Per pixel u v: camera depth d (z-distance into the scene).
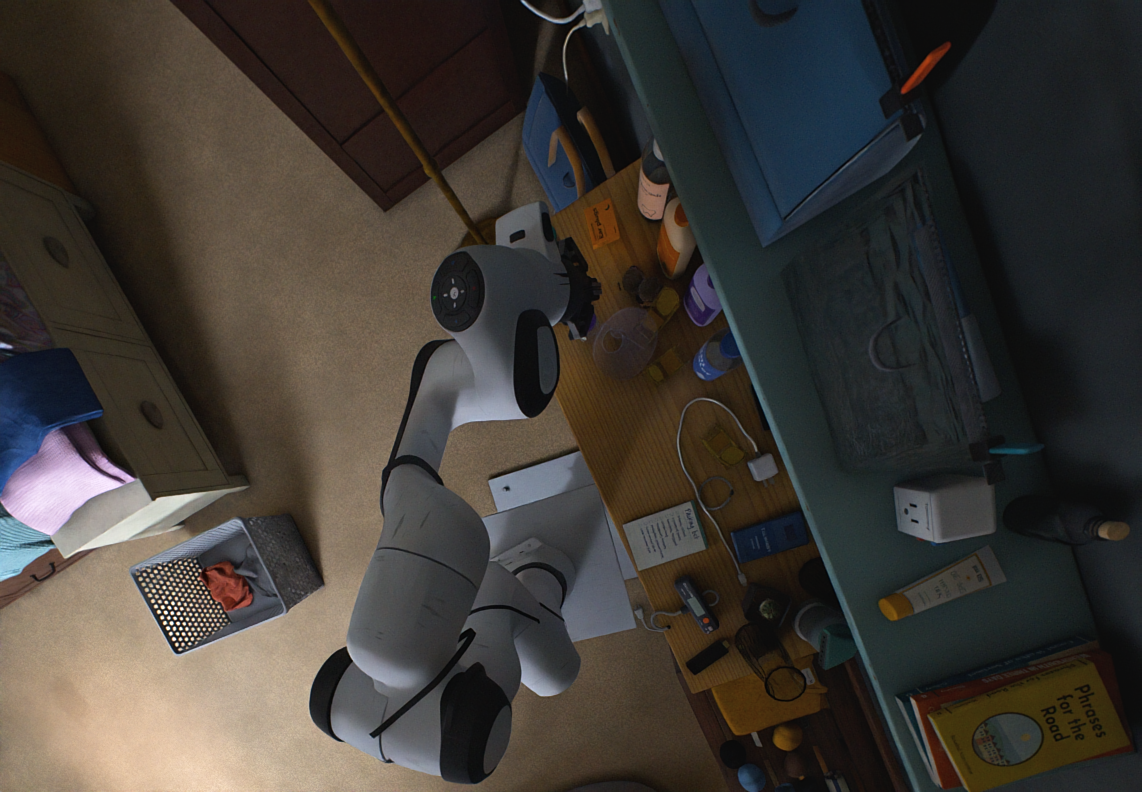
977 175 0.432
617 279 0.946
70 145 1.842
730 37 0.398
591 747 2.052
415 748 0.479
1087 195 0.357
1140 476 0.408
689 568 1.053
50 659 2.491
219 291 1.872
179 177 1.797
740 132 0.433
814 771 1.382
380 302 1.774
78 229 1.779
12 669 2.557
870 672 0.577
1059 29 0.331
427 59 1.233
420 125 1.420
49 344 1.511
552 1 1.473
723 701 1.339
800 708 1.304
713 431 0.980
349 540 2.025
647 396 0.987
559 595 0.969
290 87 1.136
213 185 1.782
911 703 0.553
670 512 1.028
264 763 2.399
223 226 1.811
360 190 1.696
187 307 1.911
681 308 0.939
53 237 1.676
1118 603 0.483
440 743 0.471
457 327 0.509
